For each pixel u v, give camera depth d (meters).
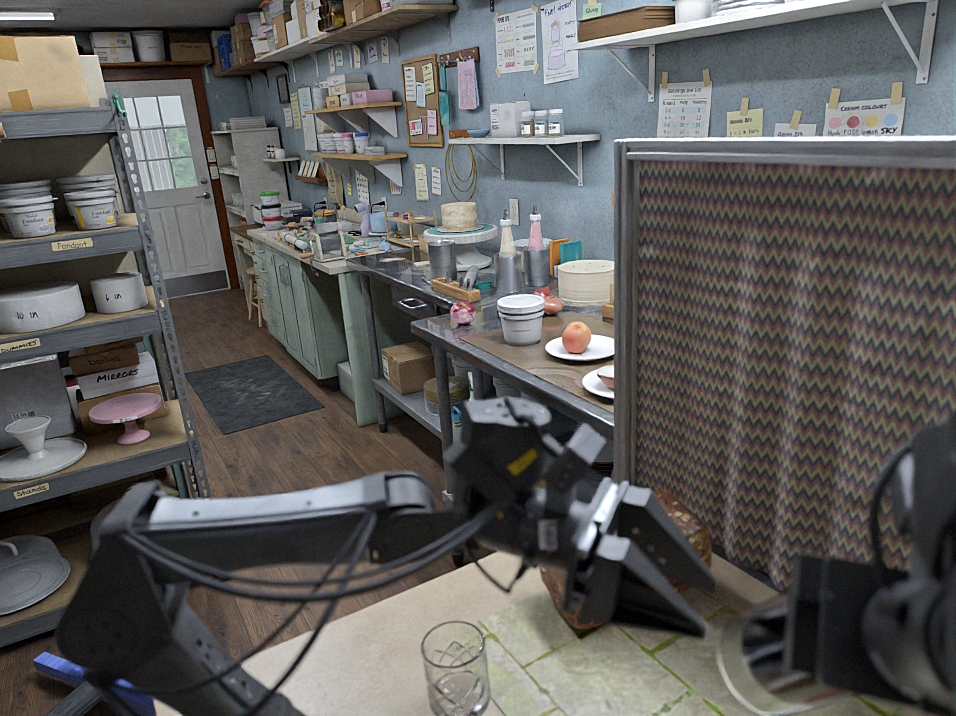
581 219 2.732
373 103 3.789
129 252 2.518
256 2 5.200
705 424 1.144
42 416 2.279
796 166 0.909
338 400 4.114
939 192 0.763
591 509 0.568
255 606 2.394
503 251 2.512
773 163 0.878
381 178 4.374
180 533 0.516
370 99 3.833
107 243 2.067
